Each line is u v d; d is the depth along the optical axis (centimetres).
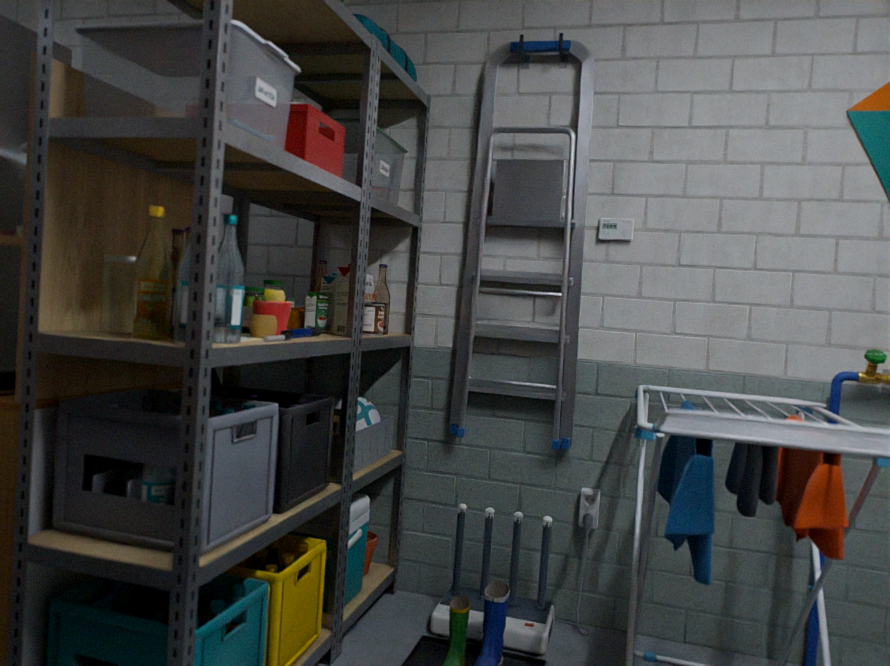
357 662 217.0
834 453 150.2
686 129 242.7
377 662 217.9
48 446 162.3
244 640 167.3
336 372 279.5
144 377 191.8
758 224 236.9
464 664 217.2
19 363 153.1
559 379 246.2
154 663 151.3
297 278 283.4
